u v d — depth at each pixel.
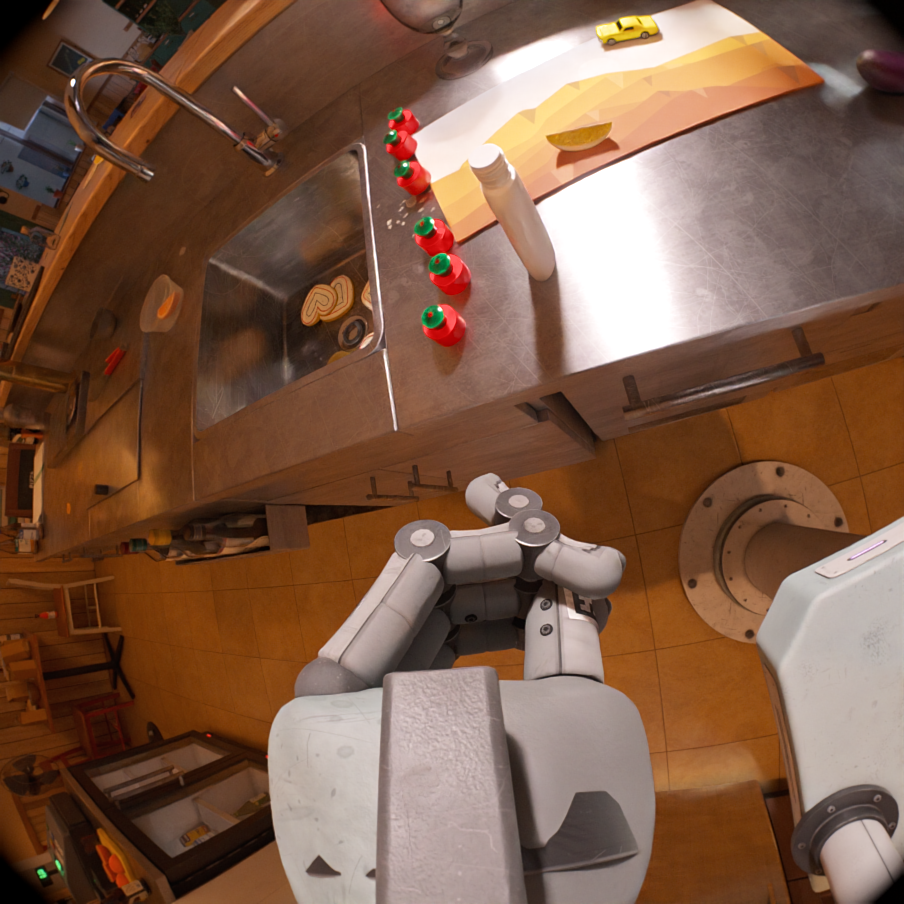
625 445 1.119
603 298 0.318
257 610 1.705
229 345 0.653
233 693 1.755
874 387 0.806
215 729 1.820
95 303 0.825
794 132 0.245
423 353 0.389
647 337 0.300
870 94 0.203
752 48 0.256
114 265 0.736
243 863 0.816
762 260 0.261
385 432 0.398
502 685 0.069
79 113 0.254
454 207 0.391
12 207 2.279
